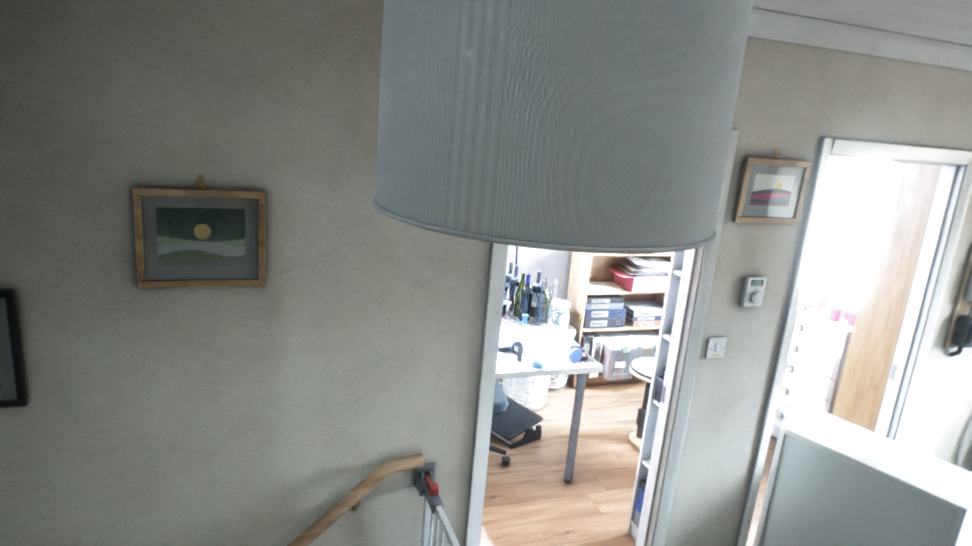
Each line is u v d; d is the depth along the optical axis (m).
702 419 2.713
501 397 3.797
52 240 1.767
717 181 0.489
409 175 0.469
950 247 2.919
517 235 0.437
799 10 2.159
